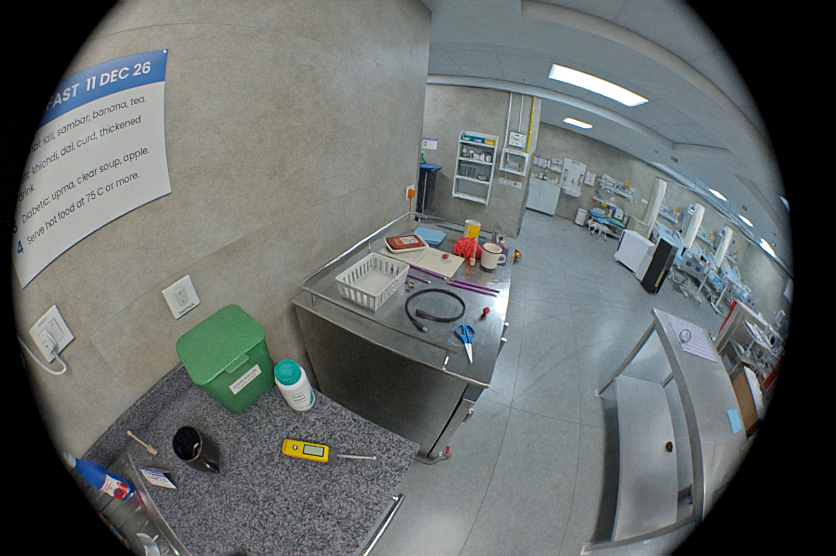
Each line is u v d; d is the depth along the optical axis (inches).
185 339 15.57
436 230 49.42
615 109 75.93
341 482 13.90
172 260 15.50
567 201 211.97
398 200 56.20
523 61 67.86
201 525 6.15
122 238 10.06
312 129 26.65
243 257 23.76
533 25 31.83
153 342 14.08
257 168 21.80
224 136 16.63
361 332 25.37
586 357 66.70
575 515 23.73
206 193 17.23
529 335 77.27
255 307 27.12
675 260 115.45
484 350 24.04
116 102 5.04
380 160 43.78
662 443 24.17
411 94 44.99
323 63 22.74
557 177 206.48
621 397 41.20
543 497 30.67
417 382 24.92
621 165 162.65
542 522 25.08
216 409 16.75
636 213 173.10
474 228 44.02
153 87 7.55
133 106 6.77
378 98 35.91
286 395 17.40
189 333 16.26
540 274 114.33
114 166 7.45
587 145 174.34
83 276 6.52
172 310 15.90
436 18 40.31
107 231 8.47
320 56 21.71
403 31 32.67
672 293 106.01
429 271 36.20
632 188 163.06
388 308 29.03
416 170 60.27
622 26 16.78
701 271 93.10
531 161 124.98
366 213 45.46
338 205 37.17
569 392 55.59
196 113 12.81
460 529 27.44
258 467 13.28
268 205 25.02
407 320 27.49
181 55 8.12
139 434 9.94
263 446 15.16
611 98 64.78
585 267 126.36
